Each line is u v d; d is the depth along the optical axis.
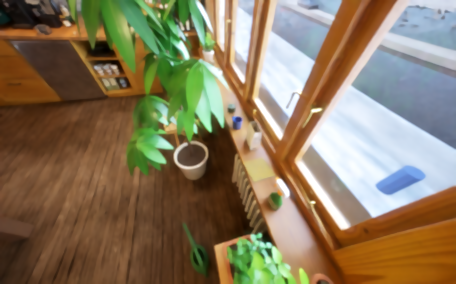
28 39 2.080
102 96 2.769
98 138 2.243
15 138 2.208
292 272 0.767
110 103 2.761
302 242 0.845
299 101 0.803
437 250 0.429
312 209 0.879
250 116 1.476
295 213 0.936
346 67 0.609
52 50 2.226
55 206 1.656
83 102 2.751
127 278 1.306
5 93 2.439
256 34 1.155
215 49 2.413
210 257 1.391
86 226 1.539
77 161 1.996
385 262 0.551
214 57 2.372
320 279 0.708
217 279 1.304
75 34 2.191
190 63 0.562
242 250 0.751
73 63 2.367
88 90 2.655
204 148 1.787
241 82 1.698
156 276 1.312
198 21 0.874
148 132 0.888
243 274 0.728
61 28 2.296
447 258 0.417
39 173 1.887
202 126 2.458
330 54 0.606
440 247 0.423
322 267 0.784
